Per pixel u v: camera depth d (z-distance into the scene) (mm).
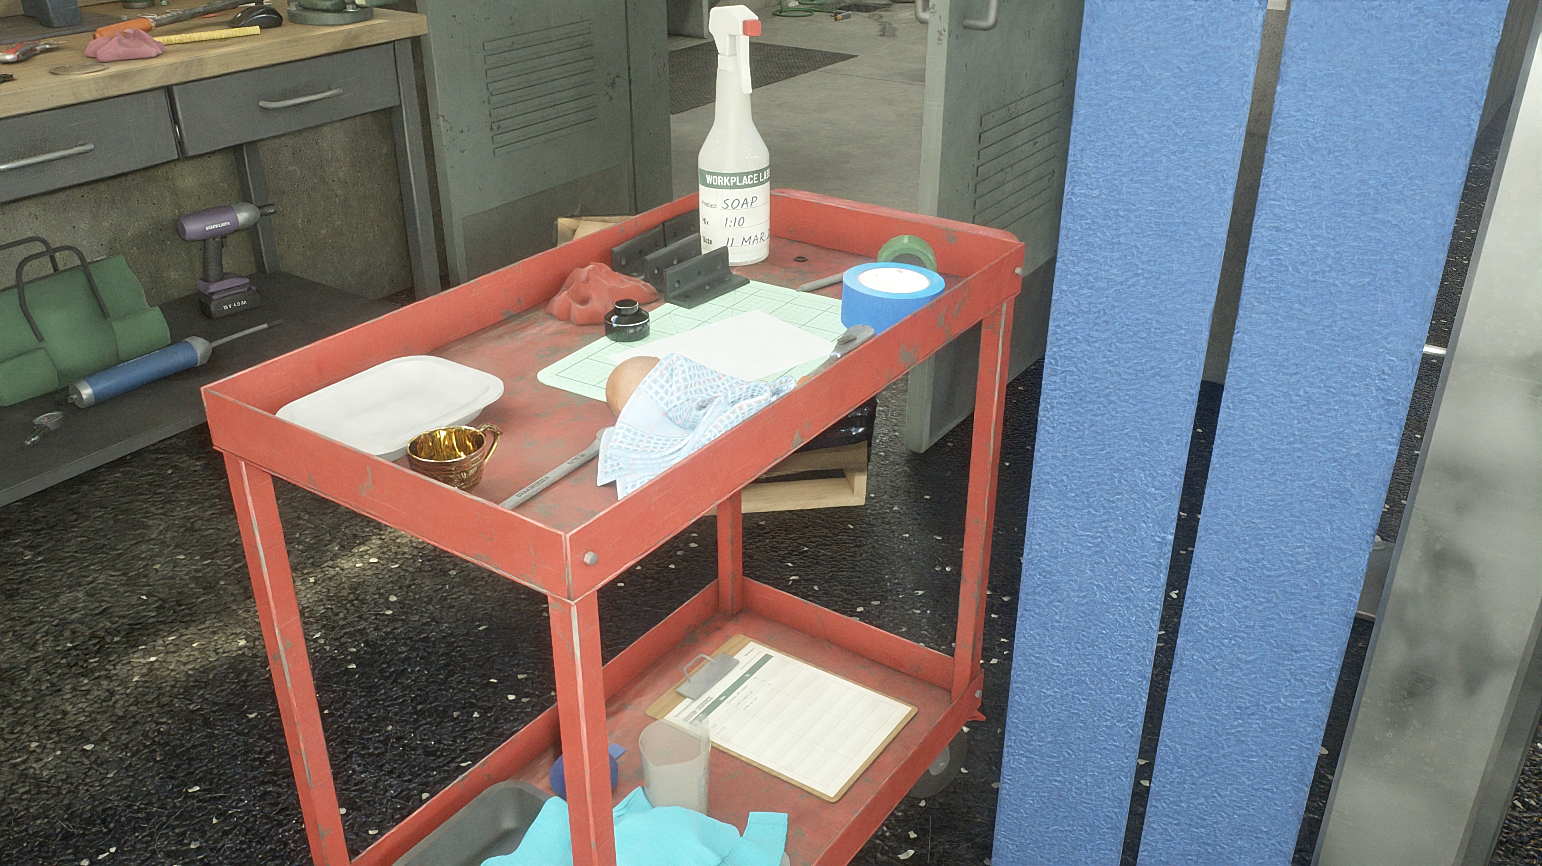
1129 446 950
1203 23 807
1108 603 1014
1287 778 981
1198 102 827
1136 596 996
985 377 1588
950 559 2467
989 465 1636
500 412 1255
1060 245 921
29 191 2113
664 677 1893
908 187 4676
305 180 3368
